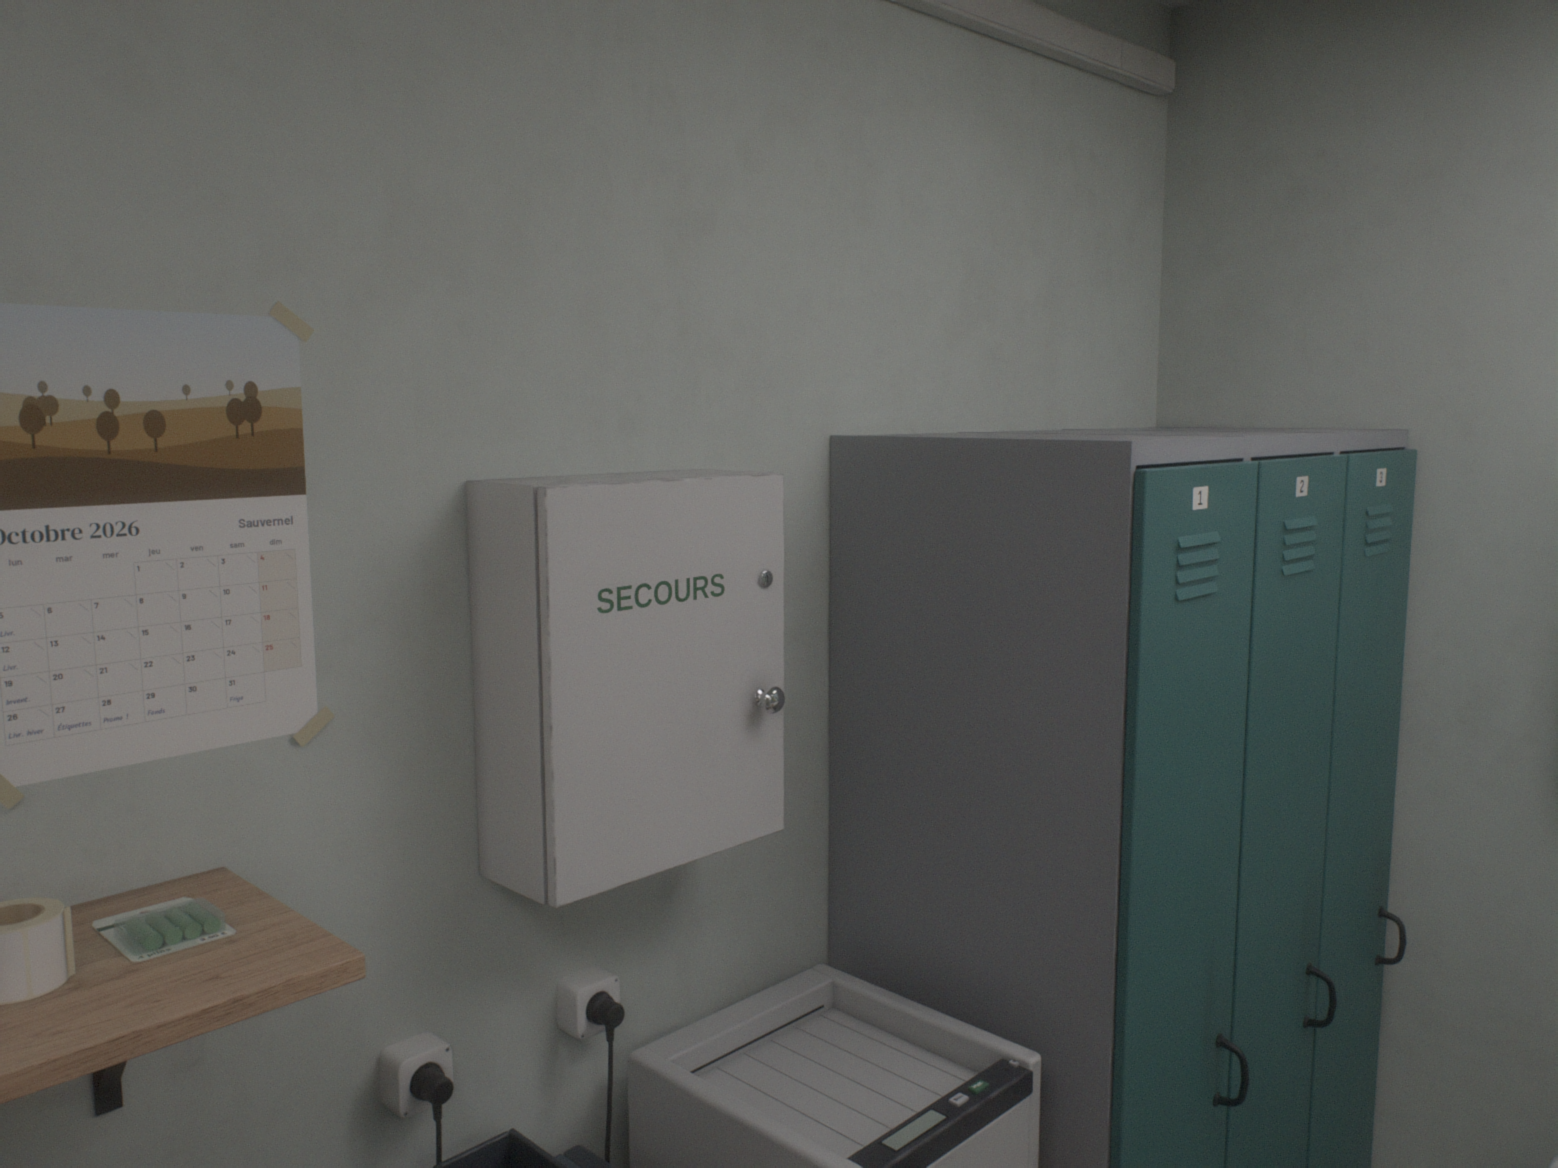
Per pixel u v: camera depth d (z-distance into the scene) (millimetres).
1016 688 1643
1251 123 2331
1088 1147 1632
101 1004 957
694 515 1452
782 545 1562
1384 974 2307
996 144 2057
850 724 1855
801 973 1816
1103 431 2095
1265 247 2334
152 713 1186
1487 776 2154
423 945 1422
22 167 1071
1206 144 2394
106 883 1173
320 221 1261
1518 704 2110
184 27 1153
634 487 1385
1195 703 1637
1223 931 1765
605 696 1383
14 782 1107
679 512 1436
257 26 1200
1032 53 2106
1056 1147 1667
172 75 1150
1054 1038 1653
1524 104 2021
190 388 1185
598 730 1380
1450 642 2175
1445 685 2187
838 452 1821
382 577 1345
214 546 1214
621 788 1411
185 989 982
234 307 1208
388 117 1303
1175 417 2490
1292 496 1799
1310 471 1837
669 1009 1706
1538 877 2113
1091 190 2274
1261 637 1767
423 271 1347
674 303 1600
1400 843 2265
